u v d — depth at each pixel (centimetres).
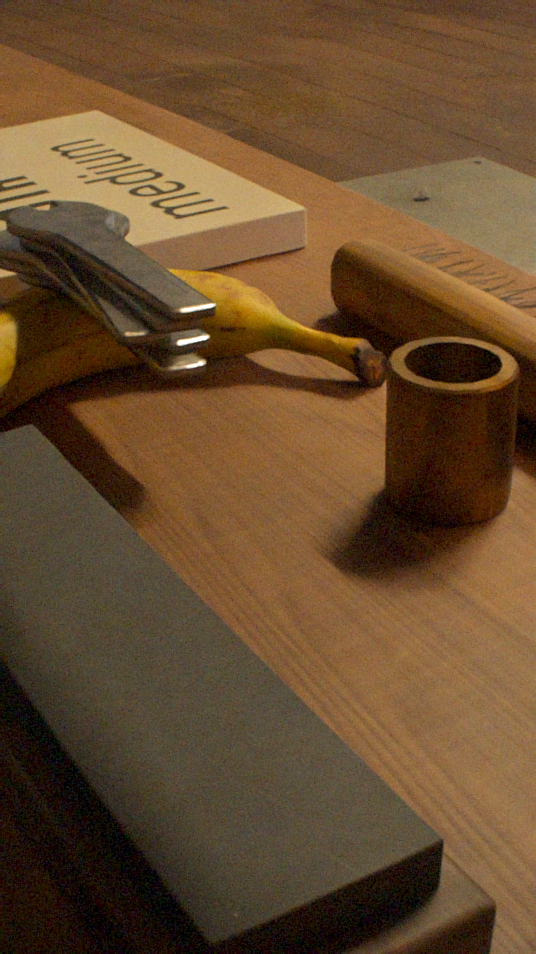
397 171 151.2
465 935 24.5
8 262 48.9
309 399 48.5
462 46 216.6
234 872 23.9
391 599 37.6
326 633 36.3
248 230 60.1
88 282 44.8
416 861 24.3
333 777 26.1
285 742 27.1
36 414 48.1
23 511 35.2
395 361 40.4
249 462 44.6
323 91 187.7
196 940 22.9
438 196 142.9
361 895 23.9
